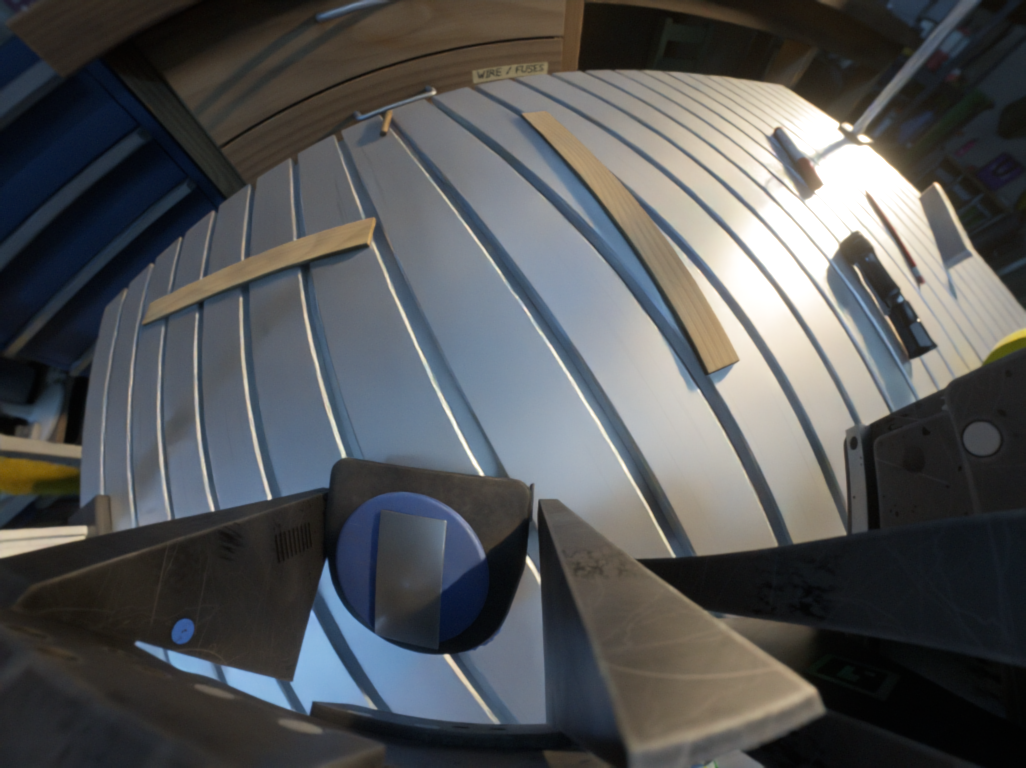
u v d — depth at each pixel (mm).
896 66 522
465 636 84
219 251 190
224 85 170
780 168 217
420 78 288
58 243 198
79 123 136
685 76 299
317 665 104
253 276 170
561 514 87
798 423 136
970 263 199
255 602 54
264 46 161
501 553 93
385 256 186
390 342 153
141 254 310
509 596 89
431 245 172
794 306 160
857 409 137
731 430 143
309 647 107
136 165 212
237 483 132
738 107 269
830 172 230
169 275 190
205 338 162
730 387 143
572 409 142
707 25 457
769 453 132
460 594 86
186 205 311
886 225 203
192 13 106
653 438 137
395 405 144
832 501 121
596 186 181
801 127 273
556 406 142
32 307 216
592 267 164
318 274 170
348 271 169
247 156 257
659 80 283
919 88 795
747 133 239
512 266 169
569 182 188
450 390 158
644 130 219
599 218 177
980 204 1113
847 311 160
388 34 213
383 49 228
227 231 198
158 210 270
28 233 155
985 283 189
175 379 153
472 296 160
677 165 201
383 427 141
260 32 148
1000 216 948
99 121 149
